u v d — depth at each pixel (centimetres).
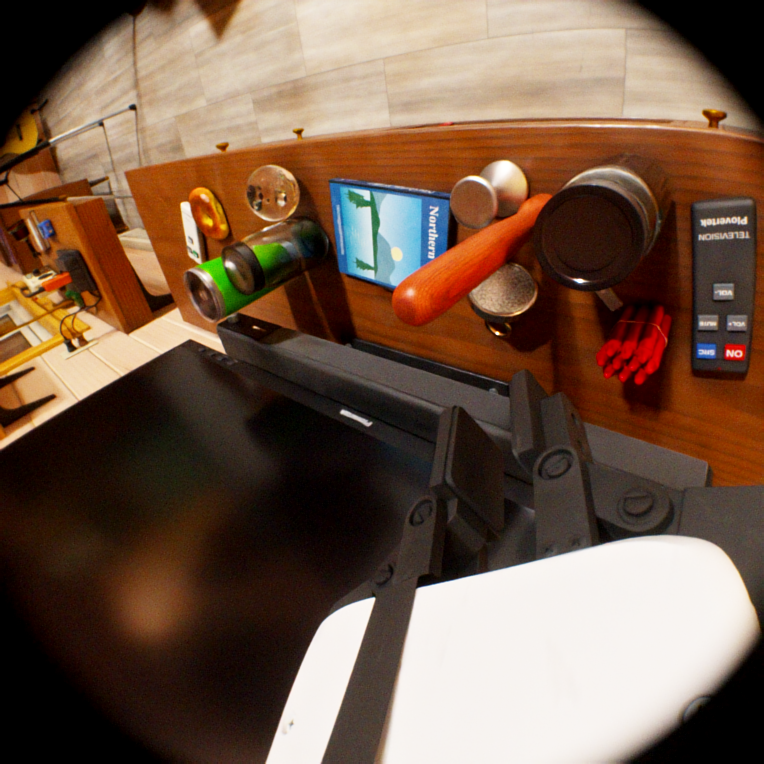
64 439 58.1
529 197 39.5
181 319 124.0
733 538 6.1
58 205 99.5
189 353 76.2
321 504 43.3
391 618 8.3
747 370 33.4
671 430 42.9
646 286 37.0
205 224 75.6
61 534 42.8
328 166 52.9
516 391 12.5
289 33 108.7
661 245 34.2
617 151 32.4
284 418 56.3
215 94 141.4
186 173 74.6
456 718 5.6
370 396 56.5
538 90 81.3
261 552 39.1
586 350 44.6
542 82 79.9
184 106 156.1
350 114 113.1
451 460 12.4
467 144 40.3
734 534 6.2
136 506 45.6
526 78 81.3
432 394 51.1
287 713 8.2
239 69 127.7
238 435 54.4
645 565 5.7
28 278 142.0
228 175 67.0
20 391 99.7
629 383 43.4
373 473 46.1
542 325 46.4
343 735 6.3
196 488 47.2
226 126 147.5
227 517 43.2
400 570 10.5
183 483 48.1
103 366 104.7
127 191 232.6
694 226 30.3
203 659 30.8
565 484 8.9
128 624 33.6
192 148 168.4
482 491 12.9
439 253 48.2
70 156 266.1
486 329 51.7
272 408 58.6
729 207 27.8
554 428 11.3
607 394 45.9
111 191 248.3
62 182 306.9
